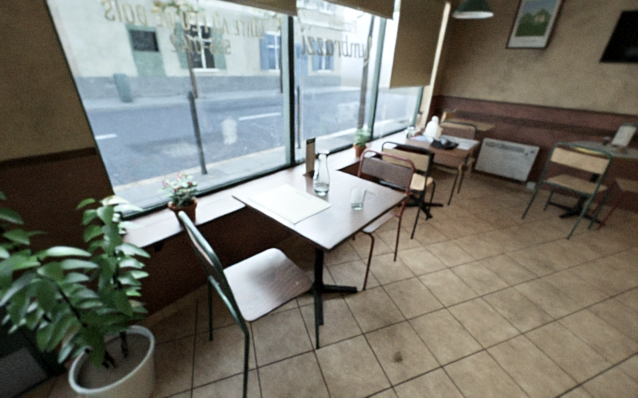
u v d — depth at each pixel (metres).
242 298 1.187
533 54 3.035
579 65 2.833
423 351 1.482
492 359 1.457
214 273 0.957
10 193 0.959
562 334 1.613
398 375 1.362
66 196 1.078
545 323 1.680
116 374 1.095
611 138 2.844
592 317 1.735
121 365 1.127
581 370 1.422
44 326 0.870
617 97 2.734
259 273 1.330
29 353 1.180
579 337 1.600
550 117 3.114
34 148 0.969
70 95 0.995
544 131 3.189
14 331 1.117
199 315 1.632
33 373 1.216
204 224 1.416
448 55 3.574
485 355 1.476
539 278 2.044
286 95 1.939
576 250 2.386
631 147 2.781
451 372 1.386
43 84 0.935
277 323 1.604
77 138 1.048
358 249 2.276
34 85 0.920
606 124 2.843
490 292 1.895
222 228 1.712
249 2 1.394
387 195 1.510
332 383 1.315
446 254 2.262
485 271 2.090
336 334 1.554
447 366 1.413
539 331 1.626
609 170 2.941
